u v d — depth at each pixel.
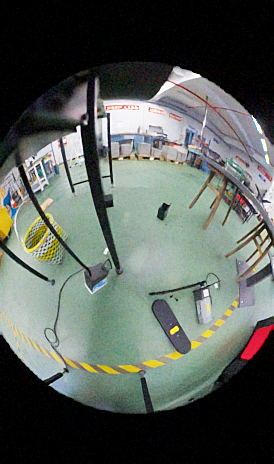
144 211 0.939
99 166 0.147
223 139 2.759
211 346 0.242
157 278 0.591
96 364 0.222
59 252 0.572
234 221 1.049
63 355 0.187
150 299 0.515
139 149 2.136
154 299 0.515
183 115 2.261
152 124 3.016
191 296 0.510
